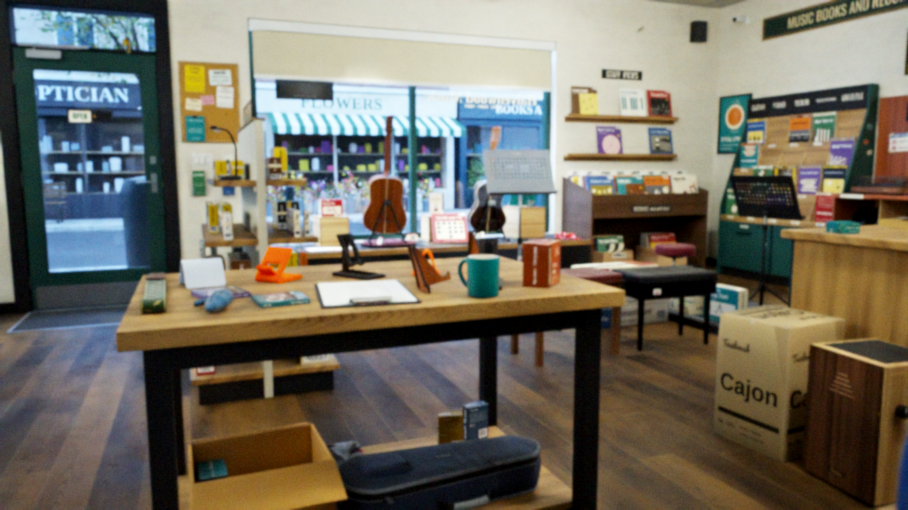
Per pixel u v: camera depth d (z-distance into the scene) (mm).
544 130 6863
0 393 3307
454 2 6234
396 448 2131
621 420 2921
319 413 3018
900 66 5532
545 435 2758
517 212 6341
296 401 3177
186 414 3012
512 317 1606
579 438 1726
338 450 2034
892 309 2481
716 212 7557
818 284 2772
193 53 5461
